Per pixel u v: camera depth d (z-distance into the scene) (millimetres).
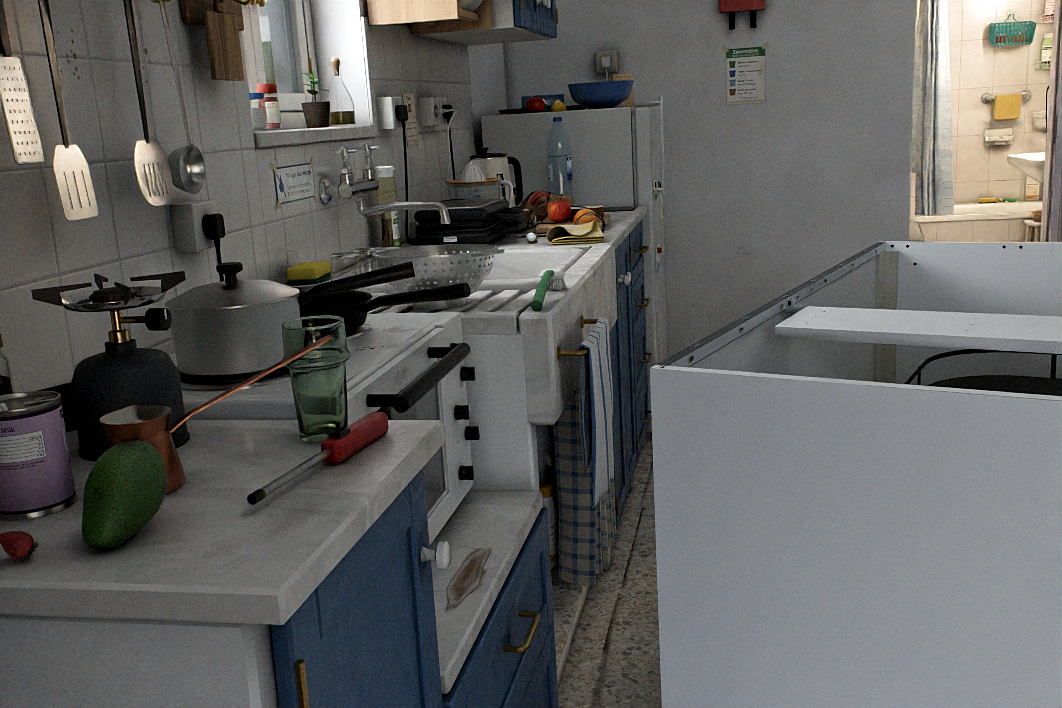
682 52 4162
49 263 1477
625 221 3218
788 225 4233
